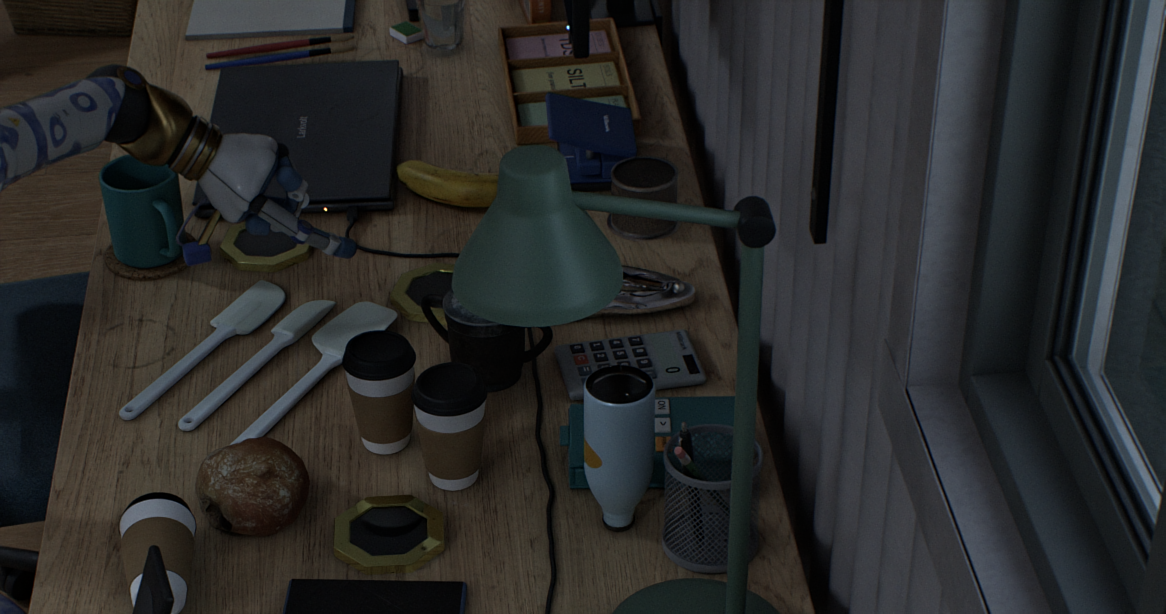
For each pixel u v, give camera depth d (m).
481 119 2.390
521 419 1.927
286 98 2.414
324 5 2.639
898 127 1.385
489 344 1.924
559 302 1.388
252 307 2.090
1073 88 1.227
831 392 1.699
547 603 1.716
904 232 1.374
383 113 2.369
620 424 1.695
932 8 1.261
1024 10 1.207
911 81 1.355
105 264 2.193
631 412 1.689
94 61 4.237
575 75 2.437
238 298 2.112
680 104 2.555
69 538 1.832
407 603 1.719
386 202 2.232
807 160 1.738
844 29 1.574
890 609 1.536
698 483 1.680
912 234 1.352
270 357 2.024
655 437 1.832
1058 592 1.200
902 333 1.399
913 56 1.344
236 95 2.429
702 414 1.854
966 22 1.239
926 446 1.364
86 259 3.626
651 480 1.823
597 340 2.000
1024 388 1.352
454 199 2.219
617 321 2.044
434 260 2.156
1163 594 1.046
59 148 1.875
